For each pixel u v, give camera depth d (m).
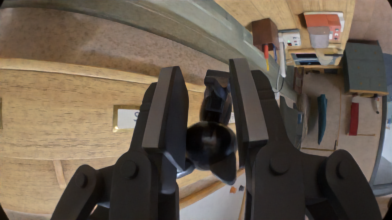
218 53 0.450
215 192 0.481
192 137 0.065
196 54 0.405
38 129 0.102
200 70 0.419
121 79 0.181
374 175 1.031
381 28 0.608
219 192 0.500
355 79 1.288
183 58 0.372
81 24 0.192
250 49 0.667
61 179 0.139
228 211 0.571
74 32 0.185
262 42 0.475
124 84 0.184
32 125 0.096
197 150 0.061
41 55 0.146
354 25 0.994
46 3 0.119
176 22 0.328
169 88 0.055
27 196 0.100
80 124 0.143
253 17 0.474
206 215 0.453
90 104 0.153
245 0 0.384
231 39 0.539
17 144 0.077
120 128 0.181
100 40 0.224
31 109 0.096
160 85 0.058
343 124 1.708
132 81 0.193
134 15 0.251
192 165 0.064
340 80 1.762
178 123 0.058
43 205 0.122
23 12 0.090
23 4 0.079
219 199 0.505
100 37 0.224
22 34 0.105
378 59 0.927
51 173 0.151
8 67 0.064
